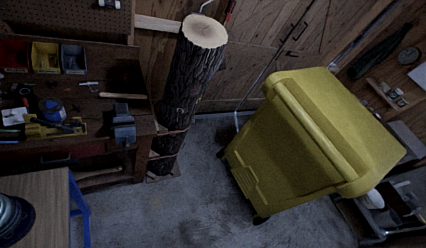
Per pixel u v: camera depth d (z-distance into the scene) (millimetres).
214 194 1998
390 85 2391
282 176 1516
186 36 815
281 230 2048
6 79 977
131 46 1302
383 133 1268
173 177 1931
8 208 628
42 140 884
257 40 1807
